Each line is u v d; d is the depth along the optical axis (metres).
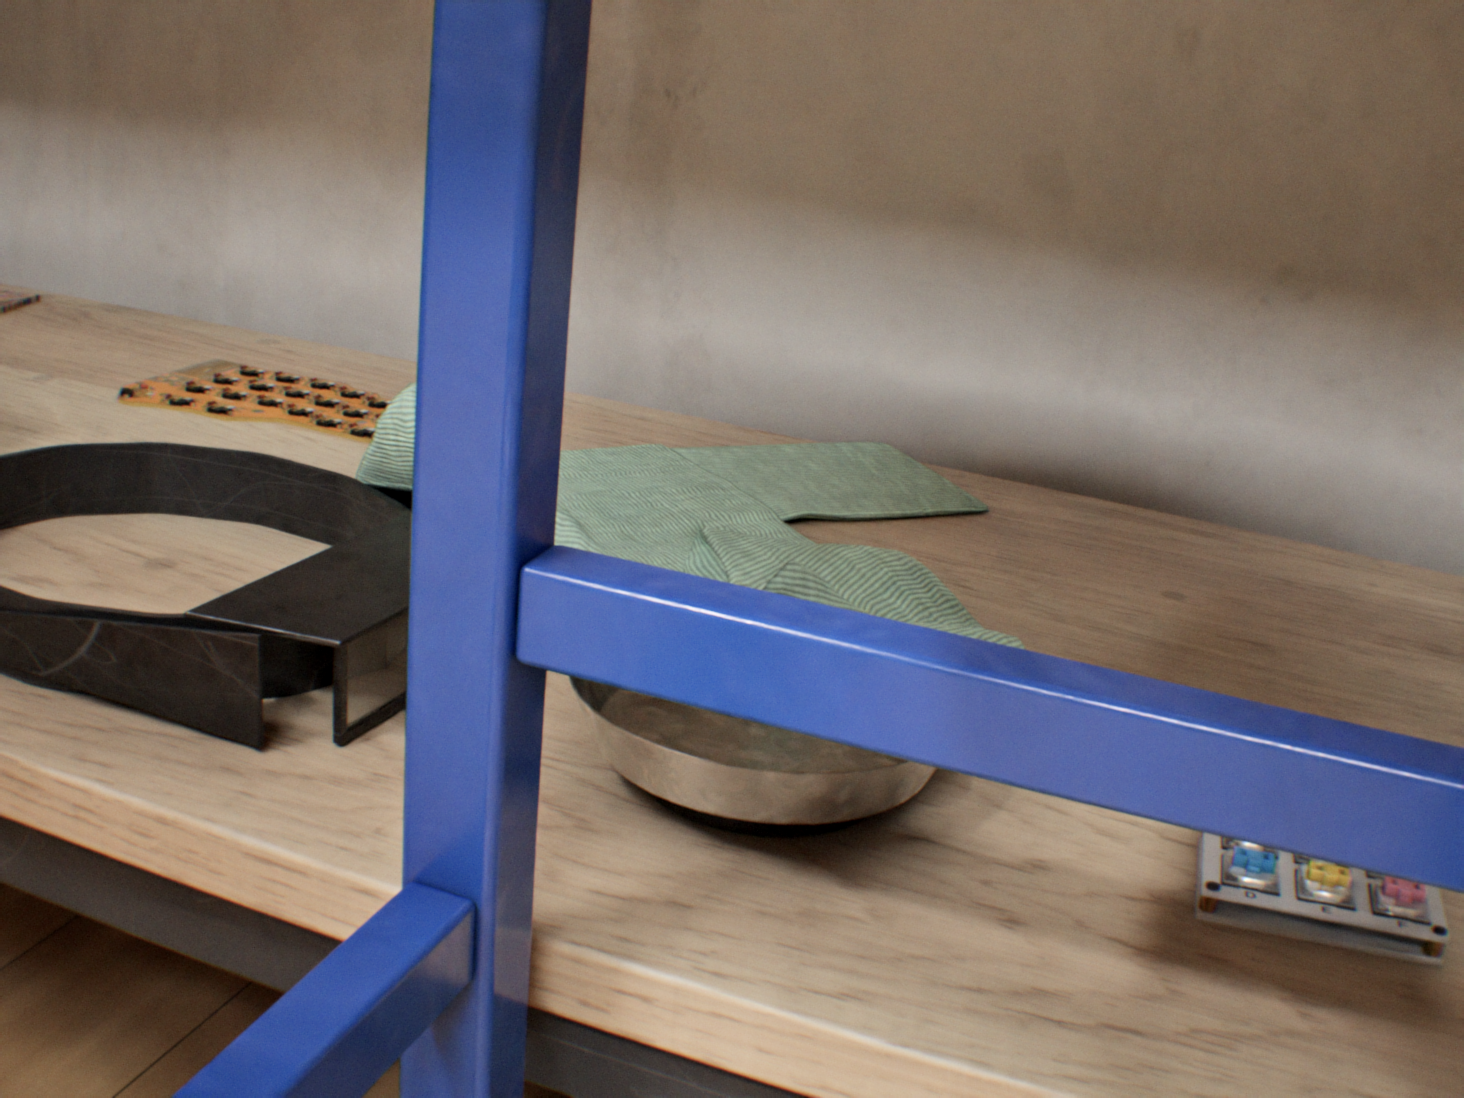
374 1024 0.304
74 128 0.932
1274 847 0.279
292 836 0.410
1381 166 0.687
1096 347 0.755
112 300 0.955
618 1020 0.379
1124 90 0.718
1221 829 0.281
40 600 0.462
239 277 0.917
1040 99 0.733
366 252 0.882
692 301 0.822
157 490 0.606
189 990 0.608
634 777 0.427
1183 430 0.751
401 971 0.312
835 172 0.777
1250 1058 0.358
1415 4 0.663
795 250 0.795
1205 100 0.707
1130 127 0.722
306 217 0.890
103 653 0.455
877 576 0.561
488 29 0.284
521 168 0.289
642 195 0.816
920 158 0.760
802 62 0.768
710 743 0.457
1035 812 0.458
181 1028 0.586
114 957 0.621
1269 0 0.685
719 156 0.796
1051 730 0.287
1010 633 0.578
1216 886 0.410
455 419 0.308
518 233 0.293
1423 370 0.704
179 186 0.916
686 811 0.435
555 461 0.323
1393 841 0.271
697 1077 0.388
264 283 0.912
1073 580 0.633
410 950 0.318
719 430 0.775
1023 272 0.758
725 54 0.780
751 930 0.391
